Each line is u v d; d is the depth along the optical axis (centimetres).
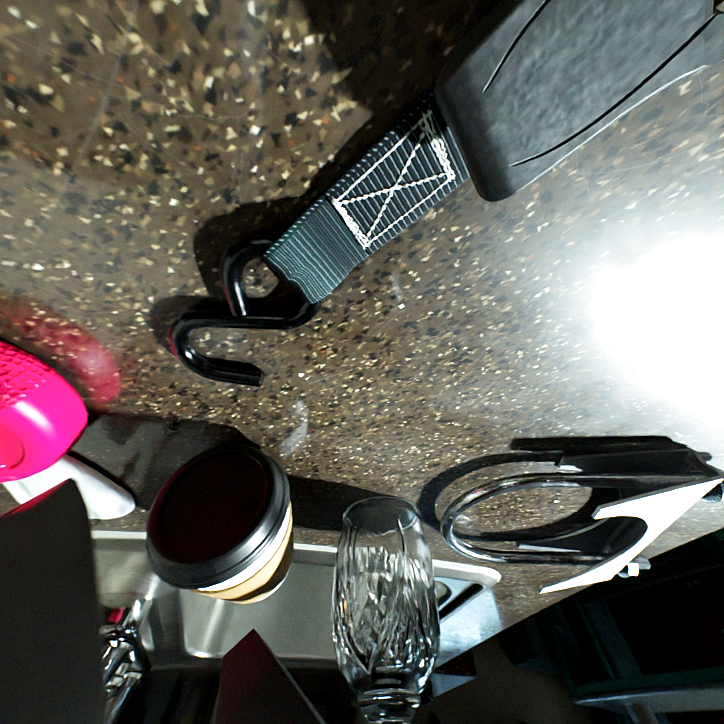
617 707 183.9
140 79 9.3
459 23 8.6
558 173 10.6
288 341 14.6
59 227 11.6
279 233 11.5
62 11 8.7
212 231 11.6
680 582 207.0
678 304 13.7
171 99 9.5
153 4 8.5
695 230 11.9
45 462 15.8
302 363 15.4
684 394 16.9
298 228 10.8
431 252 12.1
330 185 10.5
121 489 21.4
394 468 21.0
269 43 8.8
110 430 18.1
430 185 10.3
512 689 206.4
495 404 17.3
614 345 15.0
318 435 18.8
